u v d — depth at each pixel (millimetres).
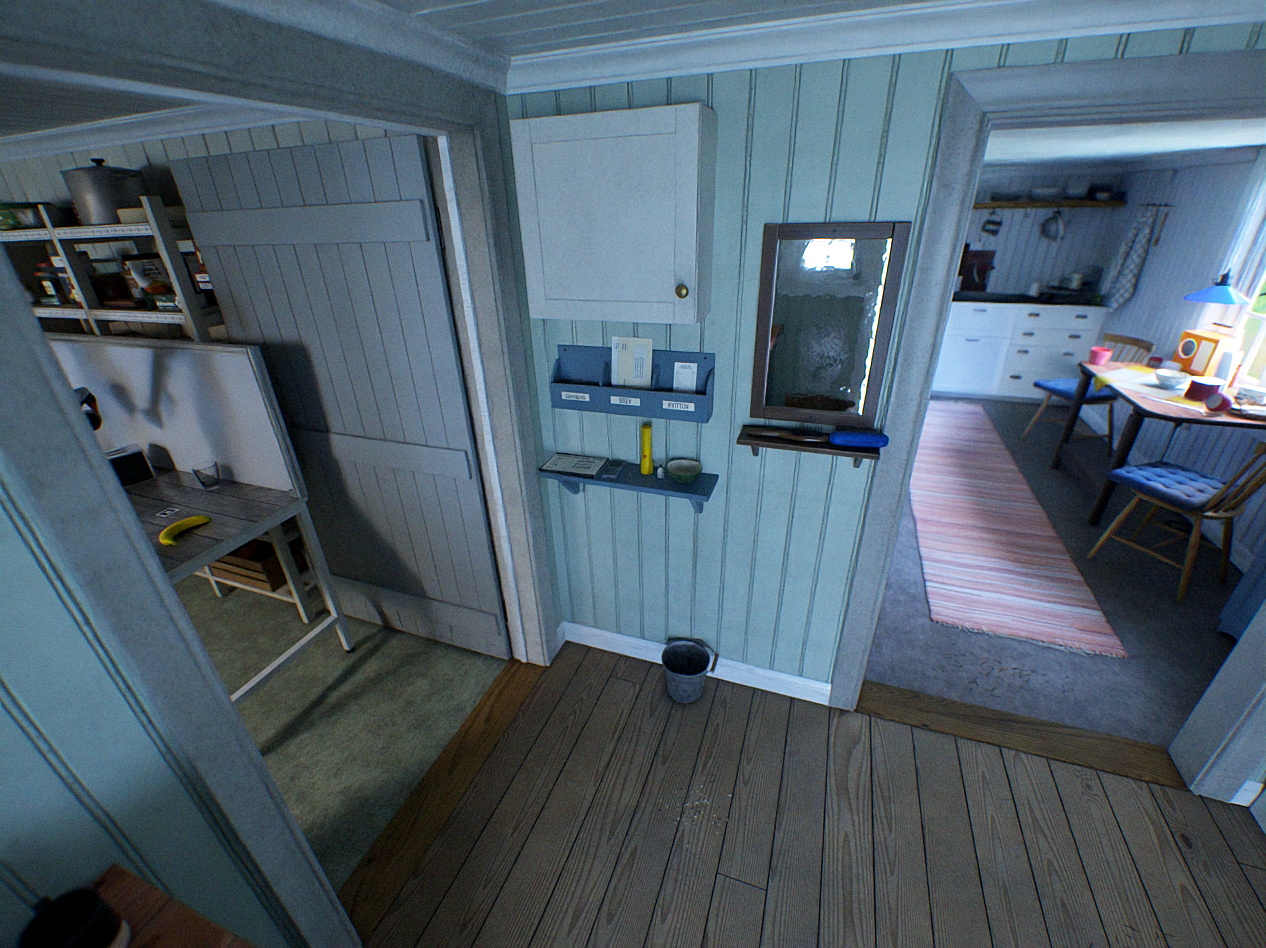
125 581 805
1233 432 2941
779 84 1305
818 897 1506
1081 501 3412
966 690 2128
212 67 817
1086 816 1674
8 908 729
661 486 1761
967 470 3835
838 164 1335
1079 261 4914
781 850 1621
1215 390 2791
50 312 2221
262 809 1080
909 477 1613
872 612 1844
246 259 1851
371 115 1177
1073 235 4851
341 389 1965
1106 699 2064
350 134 1750
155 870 910
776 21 1200
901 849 1611
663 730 2012
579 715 2081
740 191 1436
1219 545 2906
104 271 2475
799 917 1464
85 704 788
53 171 2302
